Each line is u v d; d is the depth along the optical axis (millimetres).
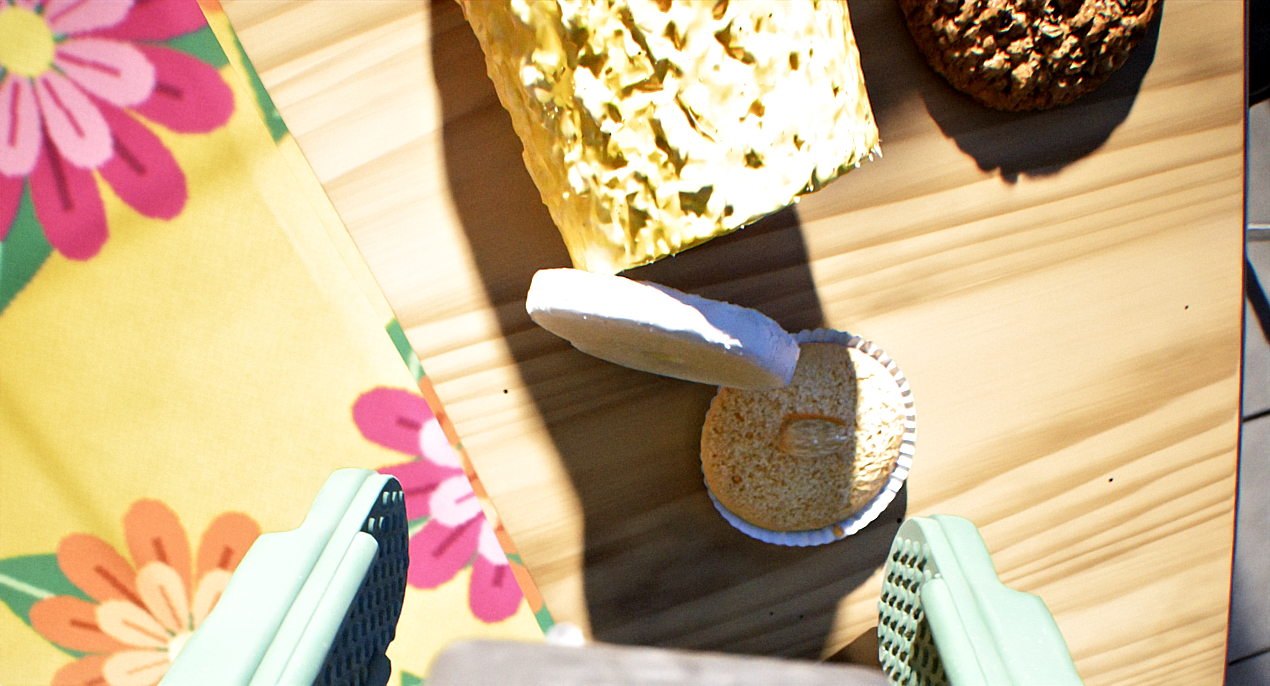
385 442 282
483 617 316
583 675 57
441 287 263
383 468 286
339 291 257
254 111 230
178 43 220
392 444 283
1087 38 229
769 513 294
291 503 289
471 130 242
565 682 56
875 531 318
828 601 331
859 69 193
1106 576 337
